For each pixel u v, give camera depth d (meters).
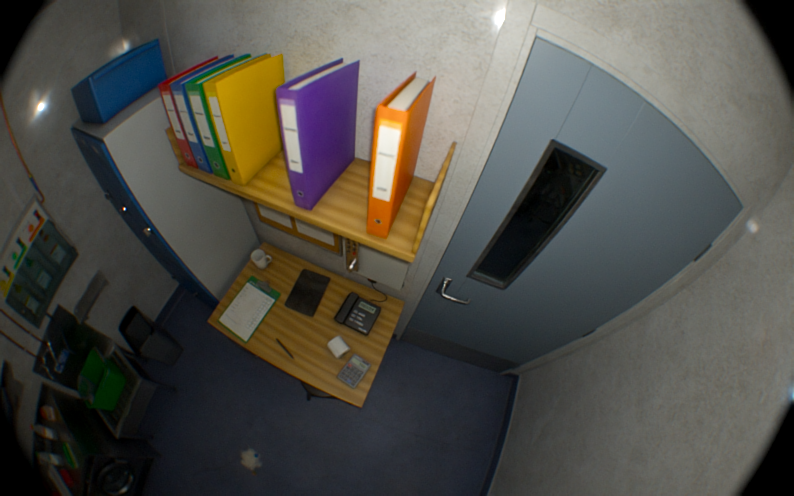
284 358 1.118
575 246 0.735
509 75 0.458
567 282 0.868
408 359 1.906
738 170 0.233
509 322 1.230
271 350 1.129
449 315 1.386
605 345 1.009
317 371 1.109
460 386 1.809
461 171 0.702
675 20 0.150
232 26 0.521
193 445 1.176
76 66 0.341
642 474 0.364
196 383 1.485
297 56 0.580
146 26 0.501
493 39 0.414
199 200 0.926
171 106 0.503
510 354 1.532
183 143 0.617
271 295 1.296
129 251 1.224
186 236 0.911
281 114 0.437
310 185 0.587
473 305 1.223
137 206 0.619
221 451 1.223
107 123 0.448
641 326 0.801
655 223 0.528
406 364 1.880
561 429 1.001
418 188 0.741
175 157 0.719
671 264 0.578
